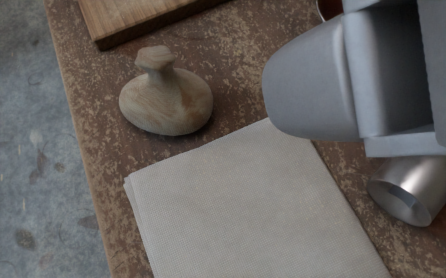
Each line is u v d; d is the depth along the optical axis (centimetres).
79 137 31.8
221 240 26.2
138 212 27.8
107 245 27.4
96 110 32.9
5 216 116.2
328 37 6.0
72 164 122.3
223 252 25.8
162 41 35.8
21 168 123.5
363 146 28.9
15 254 110.4
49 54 145.4
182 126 28.6
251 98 31.9
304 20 35.3
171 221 27.1
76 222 113.1
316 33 6.3
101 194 29.2
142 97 27.9
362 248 24.9
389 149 5.6
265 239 25.9
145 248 26.7
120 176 29.8
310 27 34.9
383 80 5.6
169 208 27.6
